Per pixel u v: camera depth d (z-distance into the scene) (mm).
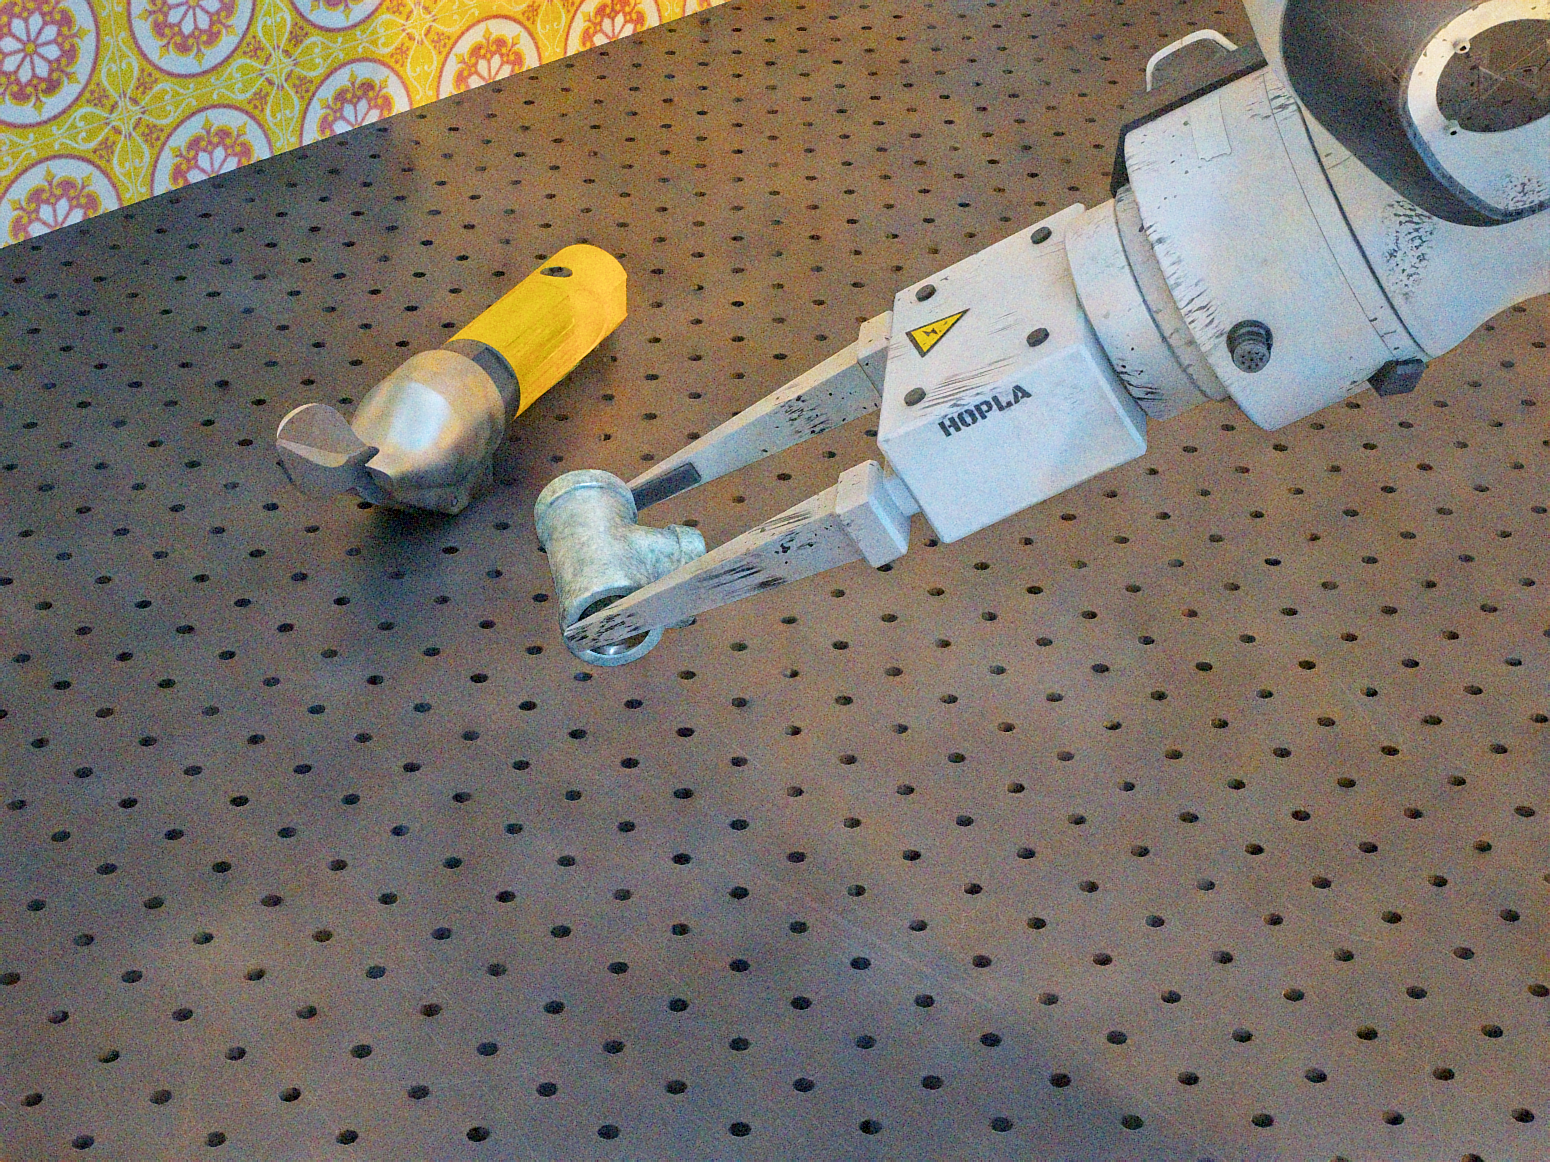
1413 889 847
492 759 911
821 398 801
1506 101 607
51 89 1262
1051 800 889
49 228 1288
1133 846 867
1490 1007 799
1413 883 850
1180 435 1105
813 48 1494
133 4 1277
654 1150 749
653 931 832
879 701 939
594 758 911
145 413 1128
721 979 812
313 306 1215
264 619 988
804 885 851
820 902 843
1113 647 968
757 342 1181
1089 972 813
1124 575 1011
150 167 1316
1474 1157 746
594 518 796
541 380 1097
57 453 1098
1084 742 917
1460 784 900
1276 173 681
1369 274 678
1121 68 1465
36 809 888
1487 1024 792
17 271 1250
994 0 1560
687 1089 770
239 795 894
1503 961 817
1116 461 716
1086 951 822
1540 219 666
